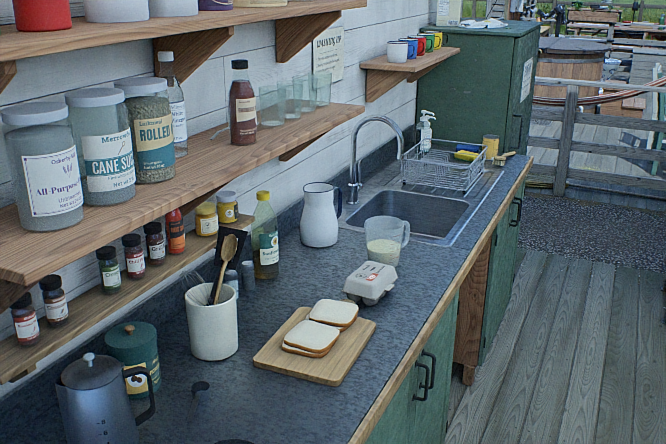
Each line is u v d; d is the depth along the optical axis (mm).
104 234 1049
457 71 3203
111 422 1162
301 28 1904
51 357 1339
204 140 1600
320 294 1811
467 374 2860
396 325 1657
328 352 1509
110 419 1160
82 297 1368
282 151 1559
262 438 1258
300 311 1687
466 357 2846
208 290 1441
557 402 2763
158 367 1394
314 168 2367
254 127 1548
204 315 1452
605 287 3756
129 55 1404
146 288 1429
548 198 5198
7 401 1228
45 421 1296
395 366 1487
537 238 4436
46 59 1203
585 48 7616
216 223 1677
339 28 2346
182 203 1229
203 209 1643
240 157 1460
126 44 1390
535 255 4173
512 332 3297
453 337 2110
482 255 2644
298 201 2258
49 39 884
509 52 3062
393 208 2665
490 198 2555
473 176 2832
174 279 1694
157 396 1378
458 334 2823
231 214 1746
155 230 1475
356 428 1289
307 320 1595
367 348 1557
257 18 1359
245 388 1408
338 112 1903
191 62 1429
